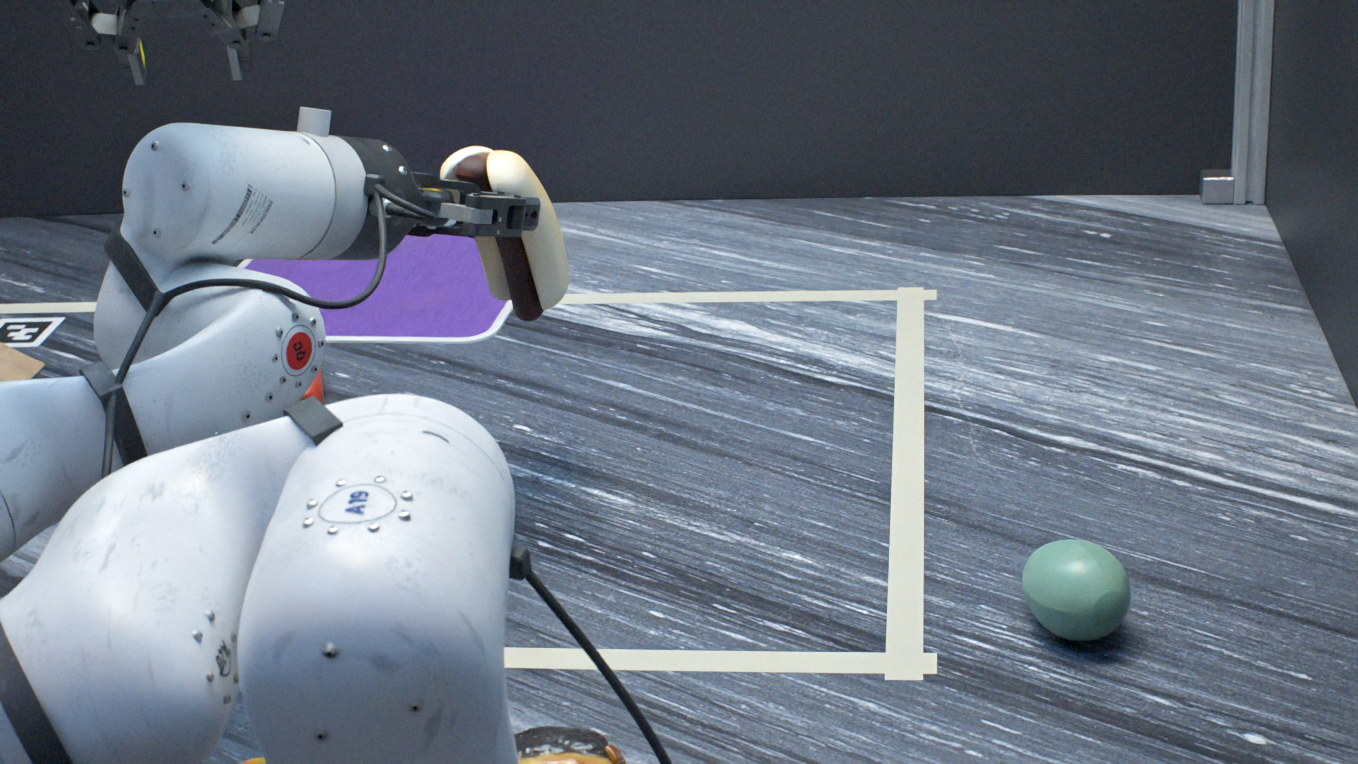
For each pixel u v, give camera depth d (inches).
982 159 73.14
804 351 61.62
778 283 66.94
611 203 75.46
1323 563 47.91
